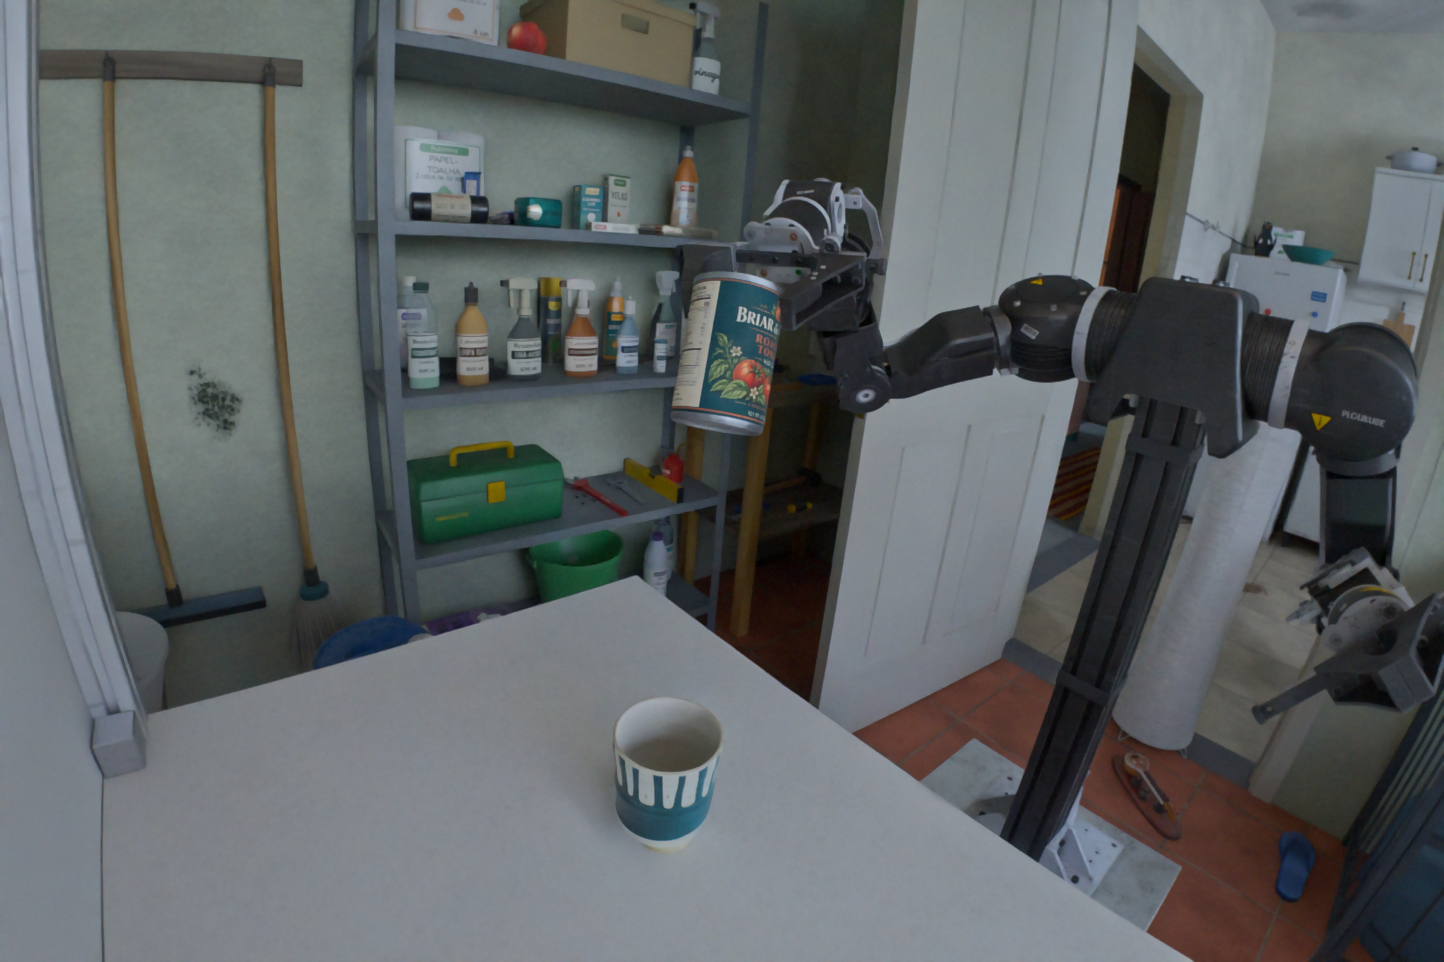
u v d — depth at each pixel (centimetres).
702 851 45.6
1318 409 46.7
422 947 35.8
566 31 128.5
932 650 176.9
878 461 138.6
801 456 260.5
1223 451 52.4
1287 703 33.8
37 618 36.7
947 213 128.5
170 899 34.5
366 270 144.8
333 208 136.8
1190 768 155.8
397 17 131.8
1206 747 163.3
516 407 179.6
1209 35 229.0
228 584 144.1
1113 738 168.5
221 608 139.4
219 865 38.1
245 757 48.1
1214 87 245.0
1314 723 132.6
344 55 127.9
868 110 220.3
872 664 163.4
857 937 39.4
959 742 166.6
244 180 123.8
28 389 37.2
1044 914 40.8
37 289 35.5
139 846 37.6
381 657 63.6
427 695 59.1
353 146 133.8
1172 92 244.8
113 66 98.1
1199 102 240.4
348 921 36.5
